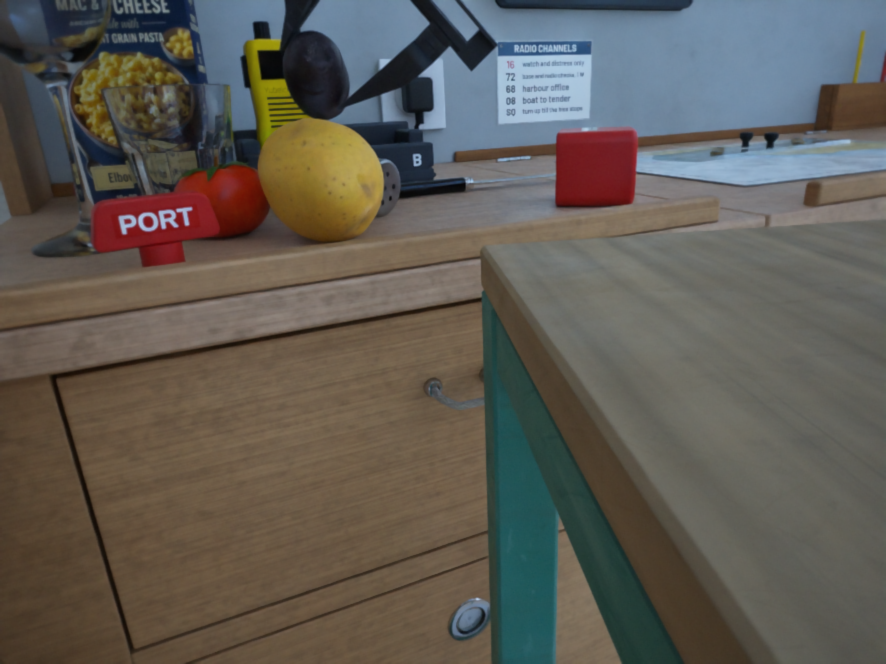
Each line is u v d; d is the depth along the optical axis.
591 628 0.471
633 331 0.135
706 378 0.111
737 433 0.093
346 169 0.320
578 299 0.158
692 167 0.621
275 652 0.358
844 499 0.077
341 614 0.369
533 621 0.253
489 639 0.429
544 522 0.237
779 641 0.058
